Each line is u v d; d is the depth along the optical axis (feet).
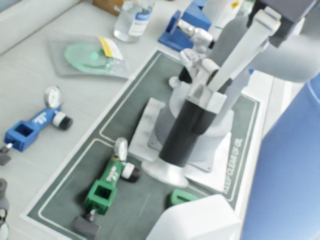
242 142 3.118
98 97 2.892
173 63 3.581
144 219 2.281
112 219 2.206
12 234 1.947
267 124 9.138
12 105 2.542
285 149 5.612
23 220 2.018
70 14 3.553
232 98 2.448
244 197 2.696
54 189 2.210
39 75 2.834
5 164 2.158
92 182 2.335
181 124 1.662
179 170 1.699
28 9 2.878
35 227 2.014
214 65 1.667
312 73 2.309
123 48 3.467
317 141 5.240
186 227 1.827
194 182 2.599
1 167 2.191
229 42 2.244
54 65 2.972
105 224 2.168
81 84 2.927
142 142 2.651
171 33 3.895
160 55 3.599
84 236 2.073
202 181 2.592
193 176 2.596
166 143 1.695
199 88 1.649
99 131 2.650
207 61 1.693
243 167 2.910
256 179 6.053
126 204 2.310
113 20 3.746
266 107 3.620
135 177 2.398
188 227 1.828
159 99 3.131
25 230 1.984
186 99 1.673
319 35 2.293
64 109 2.682
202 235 1.848
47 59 2.993
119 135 2.690
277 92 10.363
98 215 2.192
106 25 3.638
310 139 5.302
